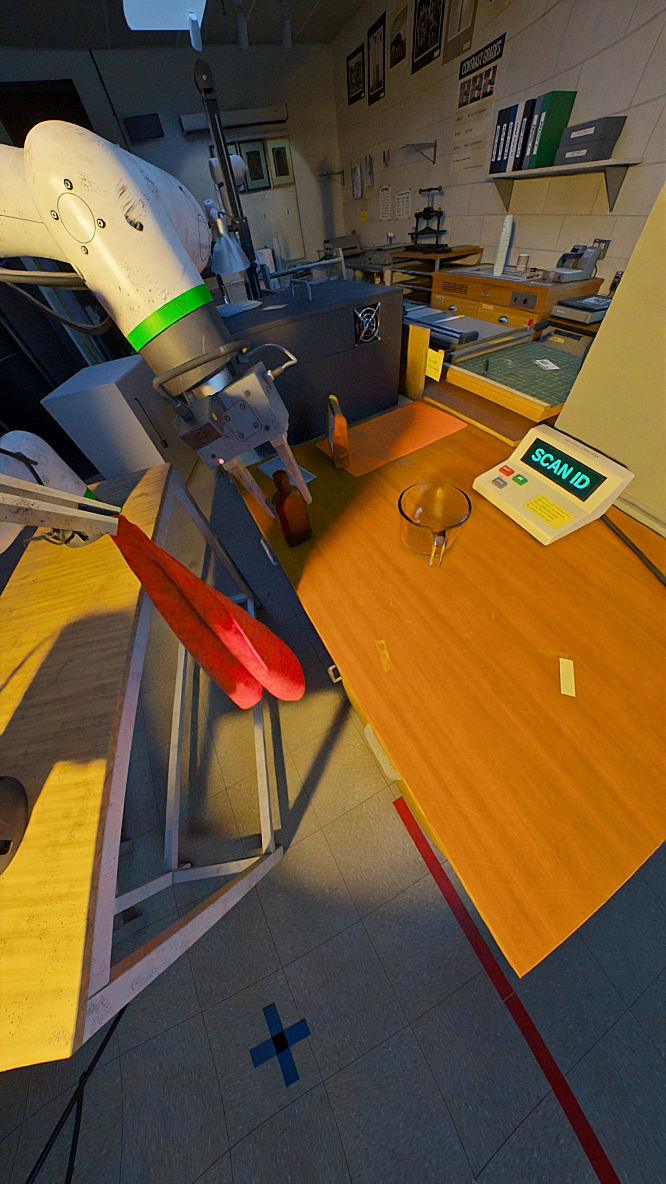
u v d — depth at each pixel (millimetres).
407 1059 652
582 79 1338
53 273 253
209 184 2716
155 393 2024
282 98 2456
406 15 1803
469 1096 598
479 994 713
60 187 174
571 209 1669
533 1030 649
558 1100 576
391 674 418
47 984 260
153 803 1112
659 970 670
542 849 286
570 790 312
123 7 1643
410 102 2076
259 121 2472
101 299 237
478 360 924
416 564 523
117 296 230
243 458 841
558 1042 629
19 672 499
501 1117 574
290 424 785
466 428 760
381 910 861
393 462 707
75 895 307
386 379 818
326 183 3100
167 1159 593
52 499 225
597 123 1266
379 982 759
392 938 817
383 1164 559
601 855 273
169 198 232
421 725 375
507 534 537
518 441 709
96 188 180
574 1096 576
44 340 2005
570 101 1384
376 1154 567
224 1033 718
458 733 363
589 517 500
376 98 2268
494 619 445
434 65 1817
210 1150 594
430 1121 584
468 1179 538
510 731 356
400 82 2050
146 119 2194
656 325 389
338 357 713
